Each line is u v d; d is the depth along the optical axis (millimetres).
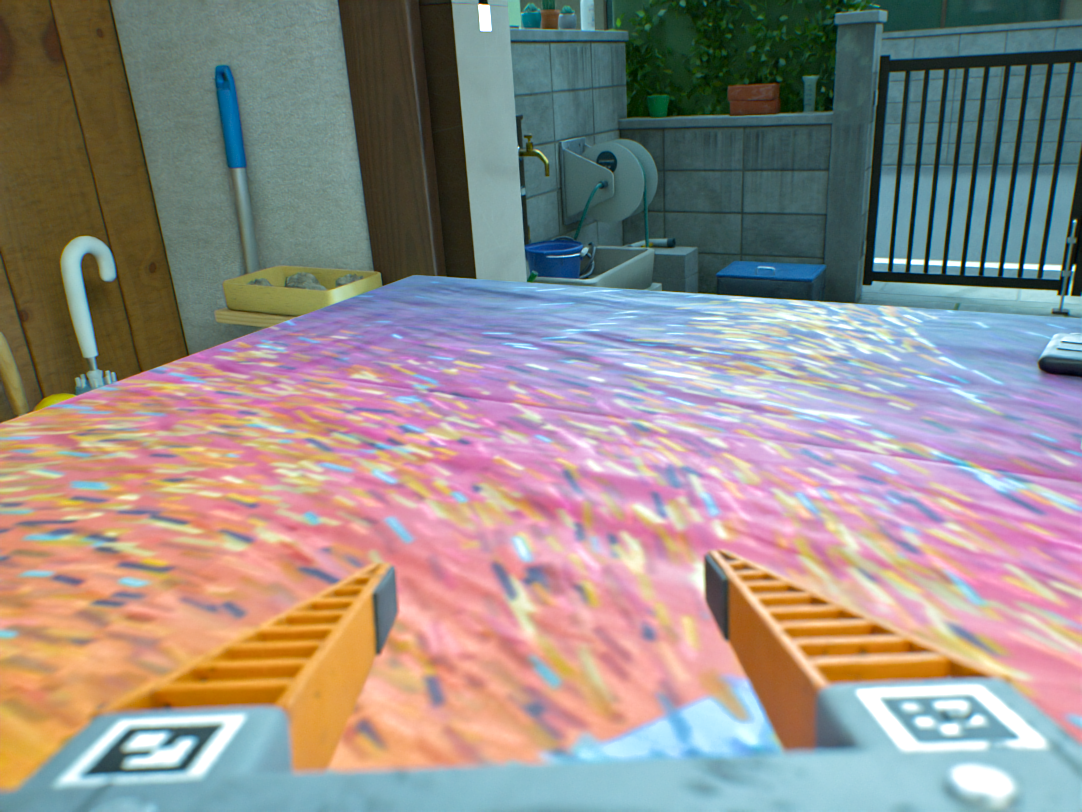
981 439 503
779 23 4024
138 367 1421
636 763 86
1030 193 3711
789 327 732
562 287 911
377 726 307
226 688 126
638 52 4386
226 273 1393
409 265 1204
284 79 1207
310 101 1201
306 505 471
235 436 570
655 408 576
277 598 387
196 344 1486
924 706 110
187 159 1344
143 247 1402
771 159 4092
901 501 439
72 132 1276
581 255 3223
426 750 295
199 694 126
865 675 127
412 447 537
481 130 1158
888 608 355
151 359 1441
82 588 404
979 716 107
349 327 809
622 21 4369
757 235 4247
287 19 1171
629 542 416
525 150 3363
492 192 1201
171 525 458
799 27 3960
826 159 3982
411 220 1176
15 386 1171
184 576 409
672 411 569
